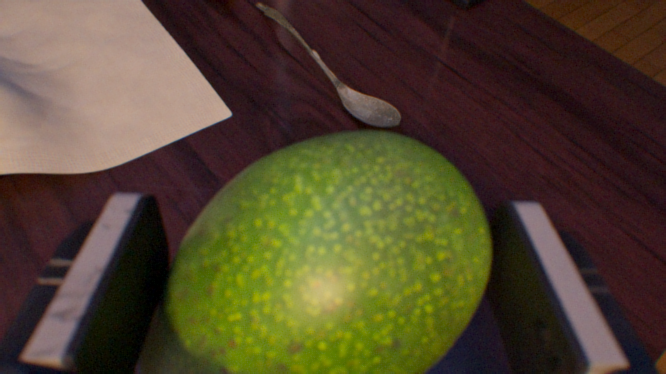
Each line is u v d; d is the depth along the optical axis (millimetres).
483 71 436
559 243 83
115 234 81
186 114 380
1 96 324
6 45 408
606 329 69
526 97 419
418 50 448
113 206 87
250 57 427
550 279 77
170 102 387
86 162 340
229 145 365
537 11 498
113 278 75
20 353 67
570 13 1779
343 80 417
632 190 364
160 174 345
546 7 1792
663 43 1704
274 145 368
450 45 455
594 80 438
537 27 481
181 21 451
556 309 72
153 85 397
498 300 94
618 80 440
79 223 318
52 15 442
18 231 311
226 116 381
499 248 94
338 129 382
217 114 382
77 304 70
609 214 350
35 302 74
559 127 399
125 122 371
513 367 86
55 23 436
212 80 406
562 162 377
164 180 342
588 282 82
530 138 390
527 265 82
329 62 430
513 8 499
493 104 411
